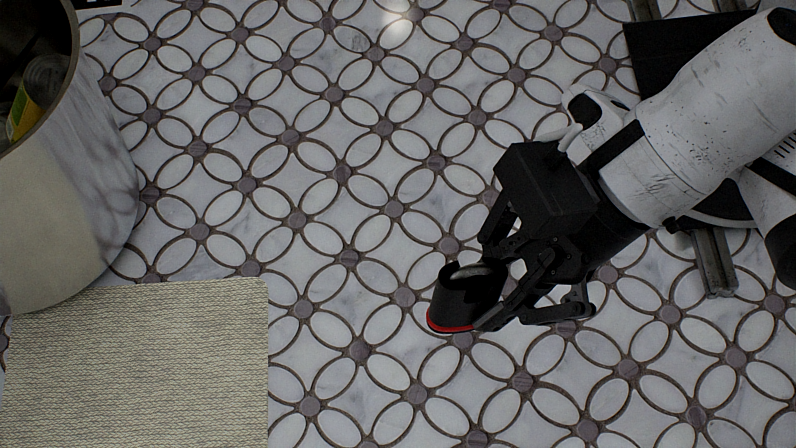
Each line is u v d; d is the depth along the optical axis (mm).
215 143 1327
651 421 1130
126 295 1228
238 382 1170
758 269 1208
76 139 1066
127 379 1178
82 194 1111
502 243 900
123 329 1208
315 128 1330
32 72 1131
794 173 781
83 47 1410
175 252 1256
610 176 809
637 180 798
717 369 1154
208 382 1172
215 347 1191
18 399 1174
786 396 1136
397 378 1168
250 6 1429
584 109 843
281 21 1414
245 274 1238
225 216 1276
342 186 1288
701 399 1139
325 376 1173
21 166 1010
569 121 1316
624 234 832
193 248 1258
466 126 1320
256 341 1192
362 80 1361
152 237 1267
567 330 1184
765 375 1148
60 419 1160
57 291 1183
